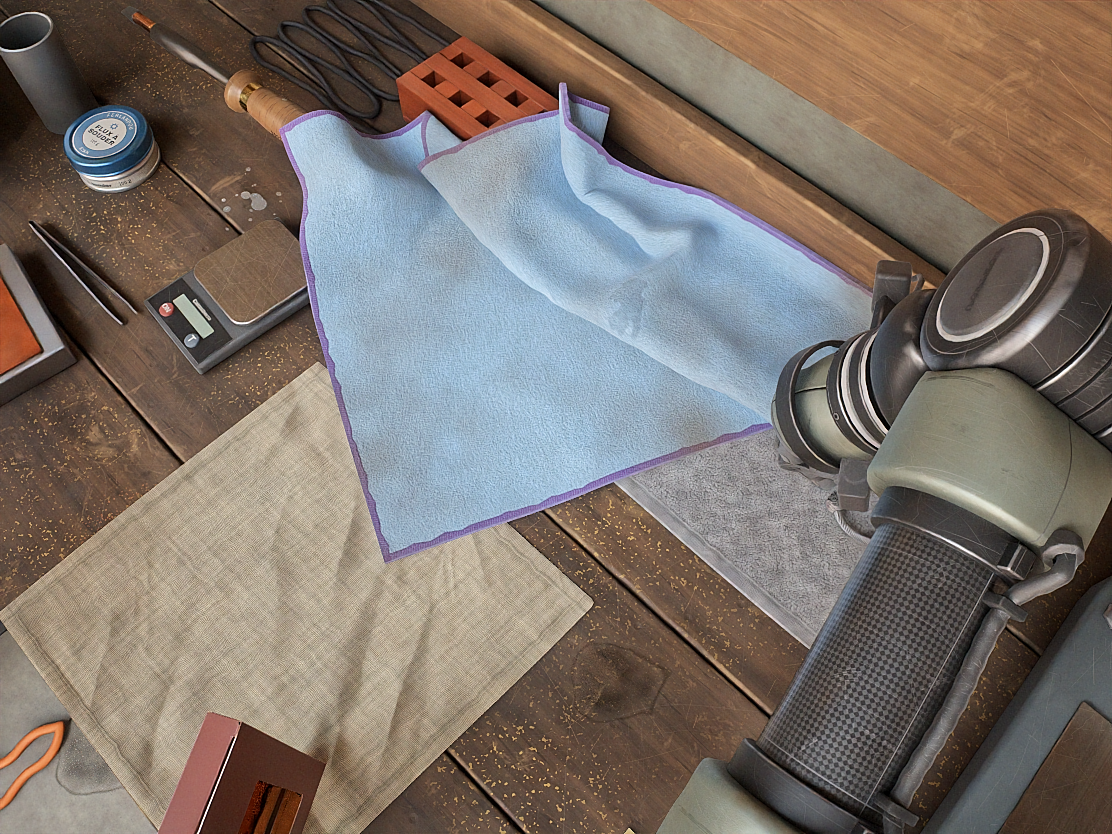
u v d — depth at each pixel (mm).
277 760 417
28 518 573
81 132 695
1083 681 504
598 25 696
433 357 634
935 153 526
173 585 553
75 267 672
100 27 804
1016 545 273
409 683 527
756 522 578
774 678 534
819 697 283
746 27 568
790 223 651
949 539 279
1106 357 280
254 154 729
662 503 583
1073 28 419
